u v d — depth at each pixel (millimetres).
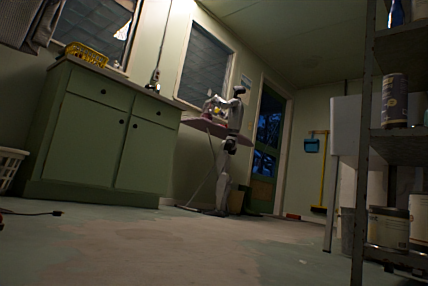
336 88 4400
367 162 828
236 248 1111
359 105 1451
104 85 1818
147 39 2567
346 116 1487
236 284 660
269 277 766
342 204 1943
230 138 2616
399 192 1448
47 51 1935
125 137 1940
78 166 1687
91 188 1765
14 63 1789
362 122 868
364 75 901
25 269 533
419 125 908
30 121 1854
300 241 1654
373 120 1390
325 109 4437
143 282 571
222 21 3355
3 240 692
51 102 1629
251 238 1453
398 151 962
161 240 1021
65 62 1653
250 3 2958
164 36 2693
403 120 842
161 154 2164
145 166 2052
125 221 1310
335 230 3104
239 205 3185
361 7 2744
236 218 2553
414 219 834
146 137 2061
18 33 1451
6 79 1757
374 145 936
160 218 1642
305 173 4391
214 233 1414
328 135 4294
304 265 996
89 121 1741
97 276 561
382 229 776
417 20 874
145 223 1357
